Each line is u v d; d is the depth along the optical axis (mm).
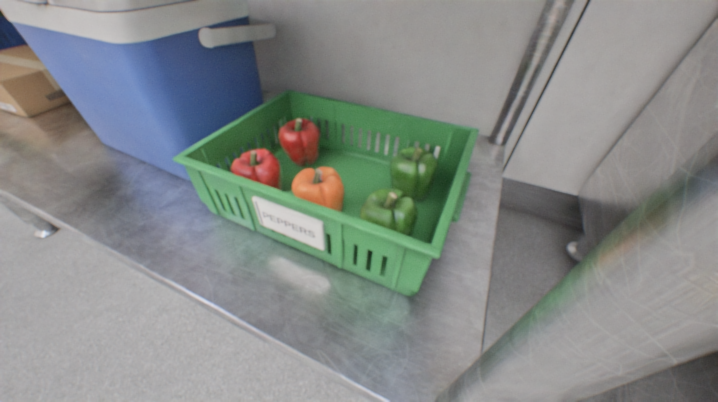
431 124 494
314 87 858
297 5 722
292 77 869
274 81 909
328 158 608
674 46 487
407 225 366
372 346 331
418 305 368
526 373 142
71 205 510
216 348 549
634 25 491
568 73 572
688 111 422
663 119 470
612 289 94
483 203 511
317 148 559
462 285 389
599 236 537
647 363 97
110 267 686
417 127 510
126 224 475
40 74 760
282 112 592
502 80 631
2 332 572
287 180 552
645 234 84
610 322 97
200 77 475
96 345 553
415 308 365
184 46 434
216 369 522
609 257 96
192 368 523
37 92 763
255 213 418
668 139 443
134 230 465
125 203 513
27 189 543
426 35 639
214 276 401
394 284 362
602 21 505
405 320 354
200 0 431
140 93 431
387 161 589
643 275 85
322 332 343
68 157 624
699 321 78
